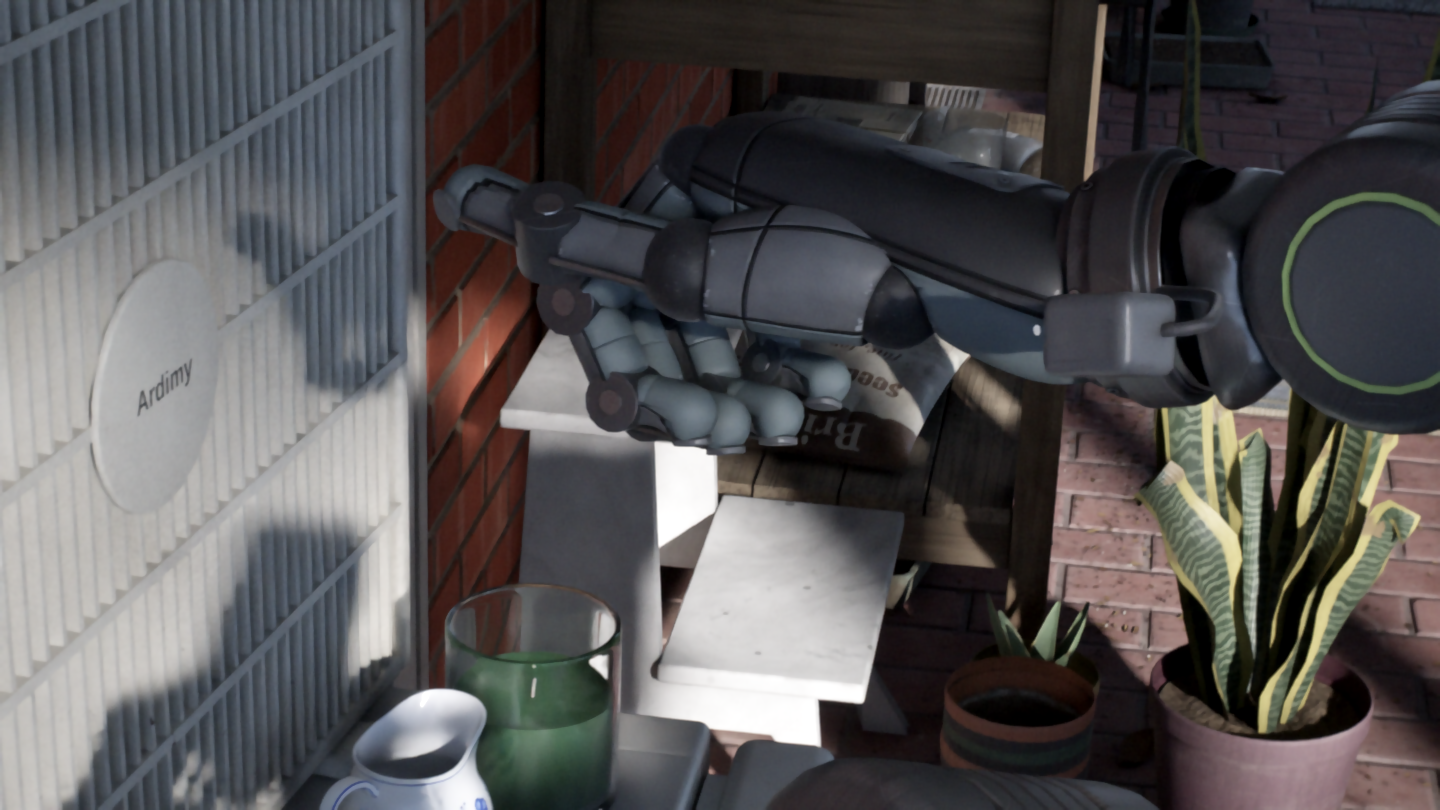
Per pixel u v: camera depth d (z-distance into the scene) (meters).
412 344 2.509
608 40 2.936
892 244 0.703
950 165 0.721
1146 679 3.181
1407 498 3.671
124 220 1.023
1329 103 5.393
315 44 1.171
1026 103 5.314
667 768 1.316
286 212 1.161
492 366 2.853
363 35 1.219
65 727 1.036
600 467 2.604
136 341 1.036
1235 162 5.016
